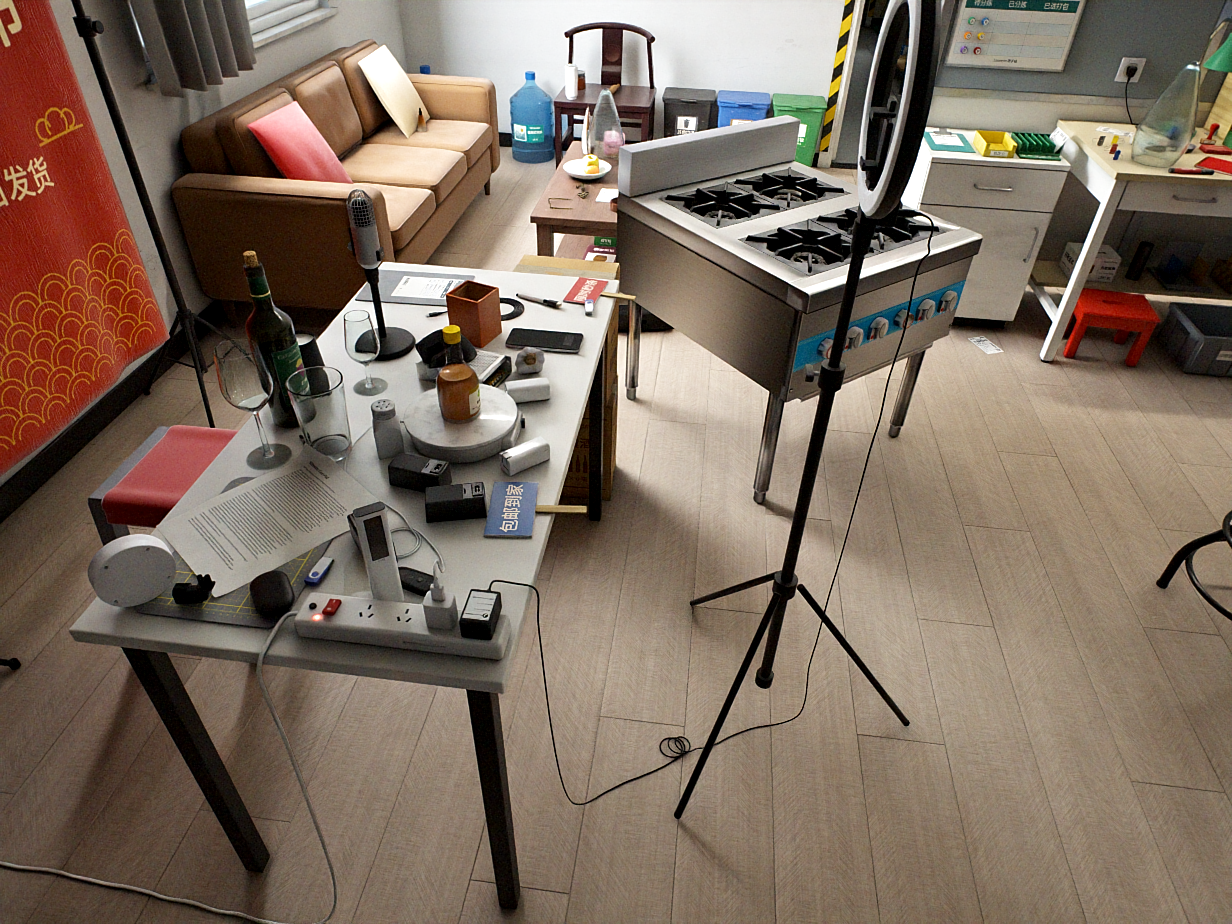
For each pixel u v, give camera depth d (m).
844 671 1.977
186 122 2.959
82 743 1.770
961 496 2.520
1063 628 2.105
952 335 3.344
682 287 2.374
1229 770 1.792
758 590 2.183
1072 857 1.628
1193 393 3.035
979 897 1.561
